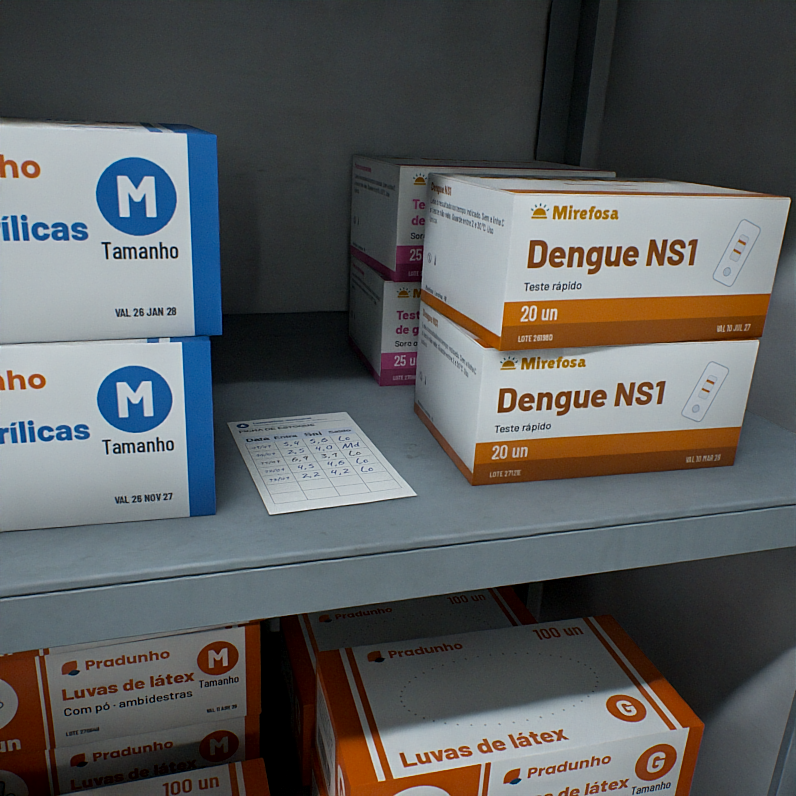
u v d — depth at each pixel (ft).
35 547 1.101
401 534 1.184
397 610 2.521
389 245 1.733
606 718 1.717
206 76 2.184
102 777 1.990
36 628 1.044
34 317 1.053
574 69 2.436
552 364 1.307
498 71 2.416
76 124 1.175
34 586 1.024
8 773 1.907
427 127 2.410
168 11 2.105
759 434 1.645
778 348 1.891
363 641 2.368
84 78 2.100
